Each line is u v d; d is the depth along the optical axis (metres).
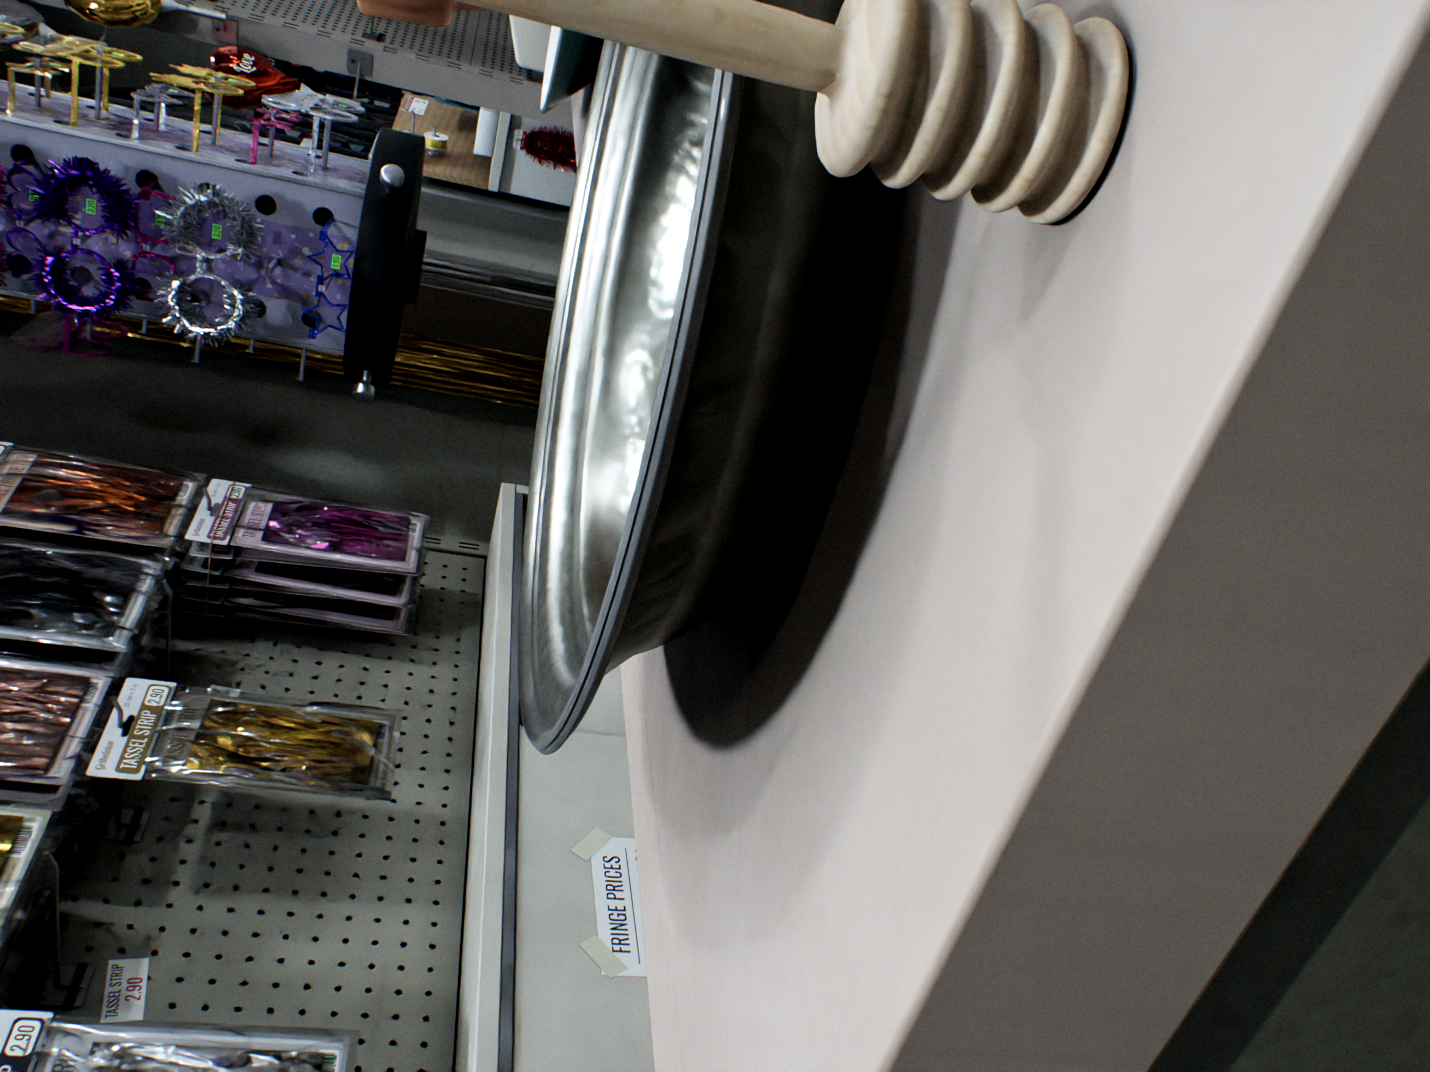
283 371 2.091
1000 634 0.129
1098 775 0.120
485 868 1.054
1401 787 0.173
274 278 1.580
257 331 1.606
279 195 1.539
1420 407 0.102
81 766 1.090
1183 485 0.103
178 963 1.039
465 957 1.090
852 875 0.158
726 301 0.160
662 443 0.151
